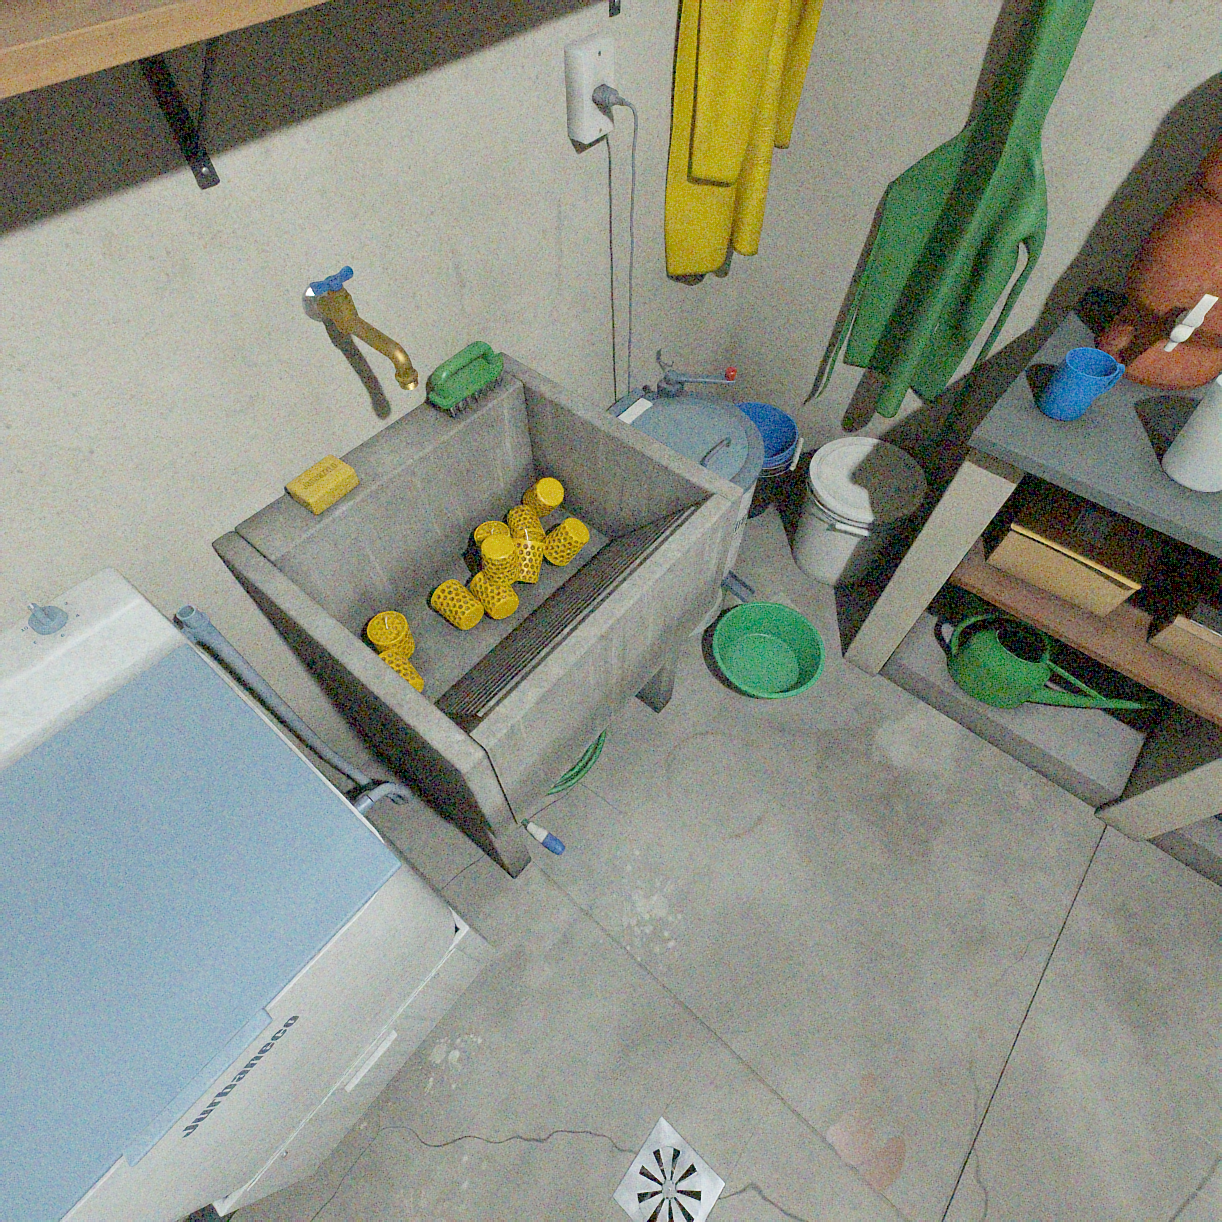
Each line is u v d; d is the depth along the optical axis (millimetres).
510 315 1227
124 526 890
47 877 727
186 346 826
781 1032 1381
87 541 864
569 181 1163
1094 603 1380
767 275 1838
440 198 985
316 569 1061
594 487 1281
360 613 1205
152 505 903
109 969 678
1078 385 1094
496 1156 1276
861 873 1551
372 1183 1256
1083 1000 1416
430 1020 1288
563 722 990
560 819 1620
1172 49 1115
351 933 727
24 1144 605
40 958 685
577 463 1265
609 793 1655
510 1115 1309
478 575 1238
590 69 1022
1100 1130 1301
